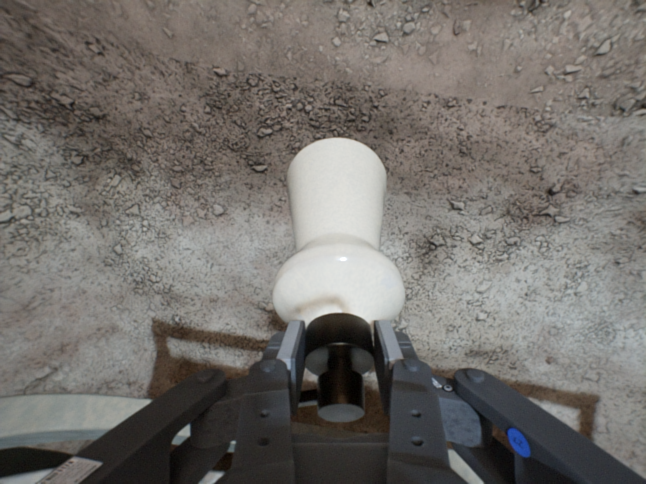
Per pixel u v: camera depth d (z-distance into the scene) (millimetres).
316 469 74
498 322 937
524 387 1027
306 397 139
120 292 1072
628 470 79
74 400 330
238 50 656
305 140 776
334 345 141
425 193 813
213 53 666
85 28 696
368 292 155
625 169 699
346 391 132
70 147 883
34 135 866
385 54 648
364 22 621
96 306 1086
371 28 626
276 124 753
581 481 76
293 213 214
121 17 668
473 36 615
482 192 776
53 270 1025
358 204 196
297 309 161
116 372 1144
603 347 956
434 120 709
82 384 1128
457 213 822
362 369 154
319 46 647
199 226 953
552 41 601
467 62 637
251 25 632
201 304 1045
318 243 164
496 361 991
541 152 708
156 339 1126
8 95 805
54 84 786
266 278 998
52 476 78
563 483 79
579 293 912
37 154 898
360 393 135
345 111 724
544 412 91
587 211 776
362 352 144
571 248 850
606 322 934
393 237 908
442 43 626
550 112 661
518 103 659
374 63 656
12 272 1009
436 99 682
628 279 889
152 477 86
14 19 718
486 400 96
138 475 82
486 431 103
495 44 615
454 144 730
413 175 794
